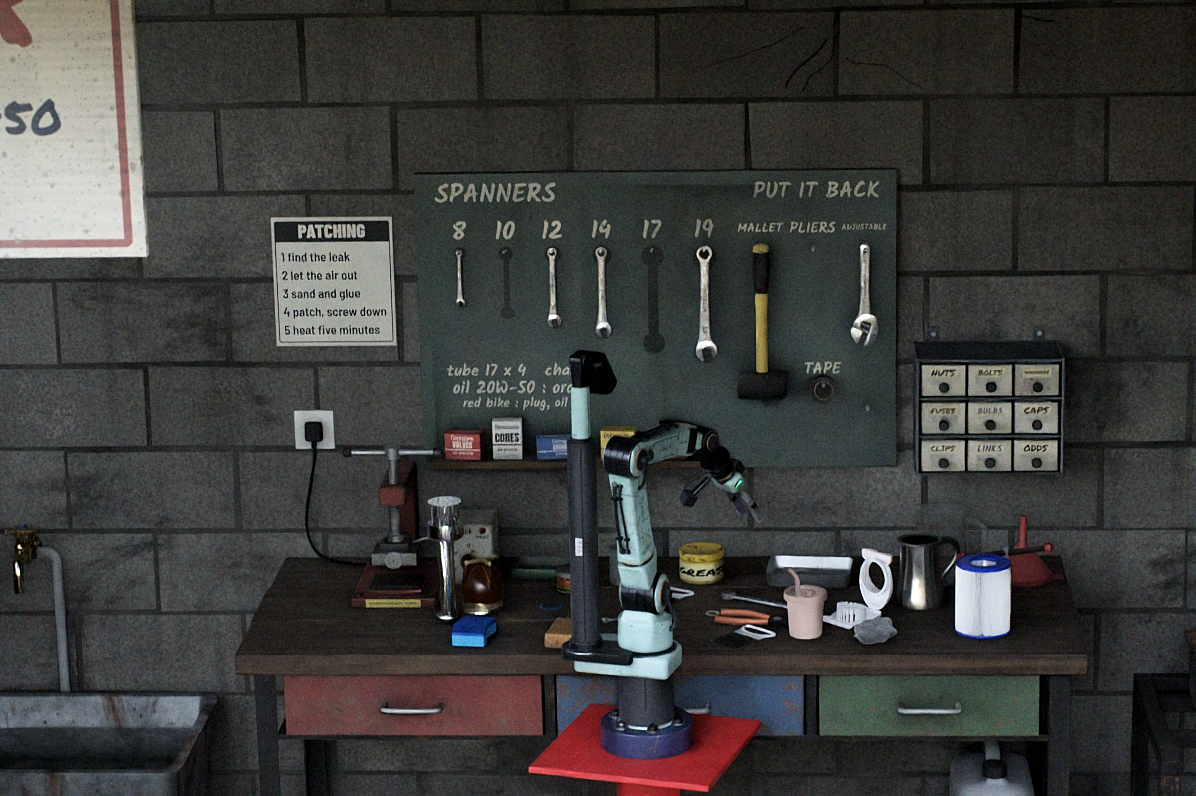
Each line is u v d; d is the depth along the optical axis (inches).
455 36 244.99
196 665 259.54
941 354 244.52
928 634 233.46
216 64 246.67
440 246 248.53
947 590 243.57
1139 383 248.67
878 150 245.21
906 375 249.63
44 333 253.08
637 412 251.00
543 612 240.44
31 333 253.15
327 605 243.24
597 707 229.51
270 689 233.98
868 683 230.51
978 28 242.33
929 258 247.13
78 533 257.32
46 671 260.45
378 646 233.49
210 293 251.43
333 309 250.94
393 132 247.28
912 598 239.16
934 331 248.29
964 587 231.71
